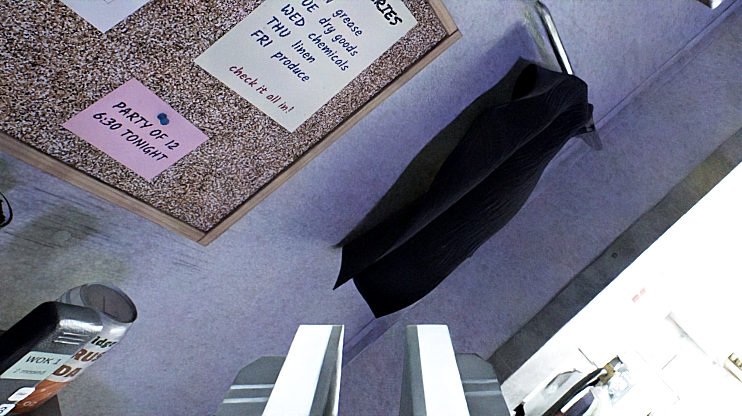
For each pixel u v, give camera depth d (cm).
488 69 85.0
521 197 89.5
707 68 112.2
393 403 99.1
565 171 110.2
